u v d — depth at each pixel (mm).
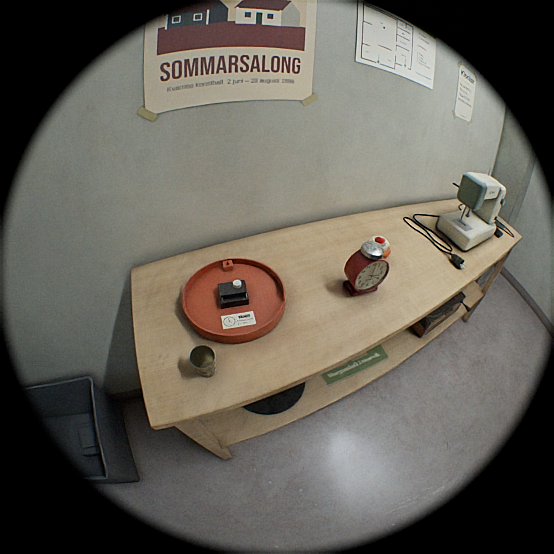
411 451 923
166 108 444
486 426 917
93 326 717
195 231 698
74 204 466
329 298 608
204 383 438
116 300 707
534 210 1385
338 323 555
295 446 996
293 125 609
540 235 1380
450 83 655
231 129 552
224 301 542
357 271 555
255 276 628
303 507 754
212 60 406
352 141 714
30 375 658
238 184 664
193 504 722
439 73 608
